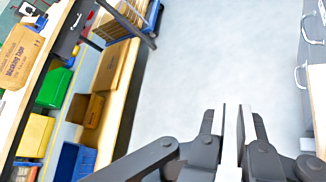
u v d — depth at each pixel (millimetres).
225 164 906
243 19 1182
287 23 983
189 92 1223
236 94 1018
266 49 1007
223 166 908
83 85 2248
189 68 1304
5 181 641
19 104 683
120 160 70
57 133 2210
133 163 68
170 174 77
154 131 1273
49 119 2326
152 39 1719
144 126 1348
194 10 1521
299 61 794
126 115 1518
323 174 53
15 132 663
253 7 1169
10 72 699
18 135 699
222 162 919
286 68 900
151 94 1434
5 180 642
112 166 67
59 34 864
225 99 1048
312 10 457
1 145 631
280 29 997
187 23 1508
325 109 210
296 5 987
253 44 1069
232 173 868
